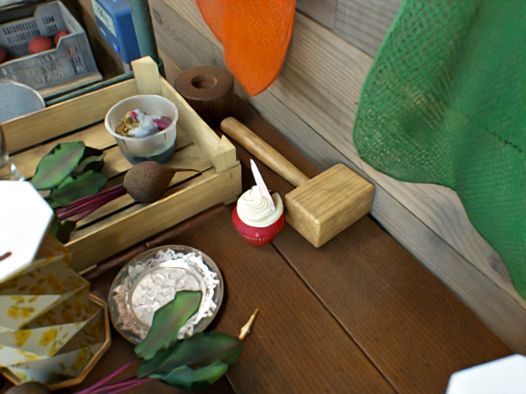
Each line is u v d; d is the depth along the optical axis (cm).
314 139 73.0
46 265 41.5
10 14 168.0
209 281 58.3
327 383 50.4
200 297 46.1
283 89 74.4
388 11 48.4
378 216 66.8
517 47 33.1
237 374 51.0
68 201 63.3
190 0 90.6
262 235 59.7
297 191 63.1
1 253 36.1
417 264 61.3
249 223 59.6
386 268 60.9
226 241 63.9
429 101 39.9
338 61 59.2
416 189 56.9
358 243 63.7
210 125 80.7
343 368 51.5
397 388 50.1
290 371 51.3
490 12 38.9
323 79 63.7
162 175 64.9
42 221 38.3
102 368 51.5
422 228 59.3
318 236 60.5
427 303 57.3
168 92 77.2
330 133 68.1
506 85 37.0
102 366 51.6
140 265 59.9
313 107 69.0
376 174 62.6
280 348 53.1
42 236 37.4
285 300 57.5
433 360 52.2
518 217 40.1
